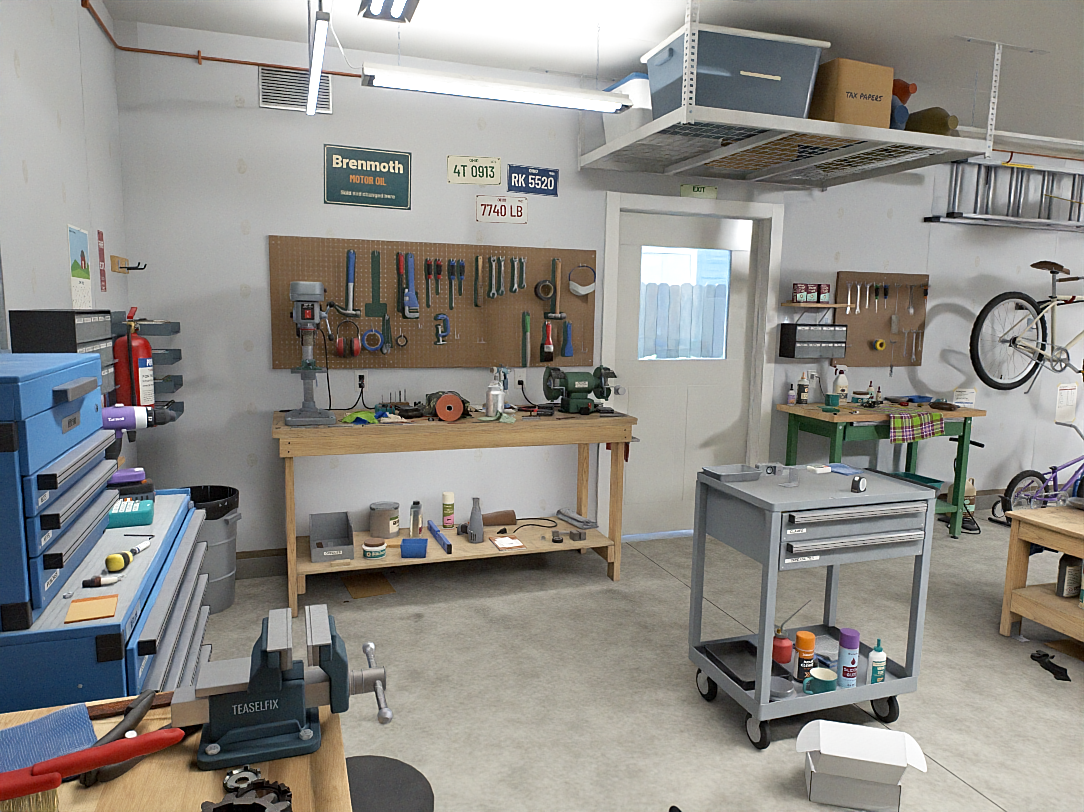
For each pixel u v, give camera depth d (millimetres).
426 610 3574
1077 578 3278
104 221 3157
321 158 3791
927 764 2429
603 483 4547
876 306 4979
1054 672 3062
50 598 1266
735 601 3758
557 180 4208
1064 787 2324
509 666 3035
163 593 1411
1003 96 4362
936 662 3142
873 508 2402
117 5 3263
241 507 3892
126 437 3469
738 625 3472
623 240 4494
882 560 4423
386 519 3934
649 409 4701
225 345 3762
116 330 3236
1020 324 5512
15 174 2120
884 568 4285
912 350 5188
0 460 1118
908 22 3283
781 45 3207
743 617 3564
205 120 3598
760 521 2408
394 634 3308
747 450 4972
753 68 3195
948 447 5443
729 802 2223
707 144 3725
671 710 2726
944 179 5100
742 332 4853
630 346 4604
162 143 3552
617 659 3114
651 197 4397
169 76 3524
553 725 2614
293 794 860
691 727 2618
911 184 5017
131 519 1688
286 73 3677
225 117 3624
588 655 3144
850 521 2404
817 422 4616
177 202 3606
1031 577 4184
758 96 3232
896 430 4487
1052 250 5517
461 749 2462
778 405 4855
